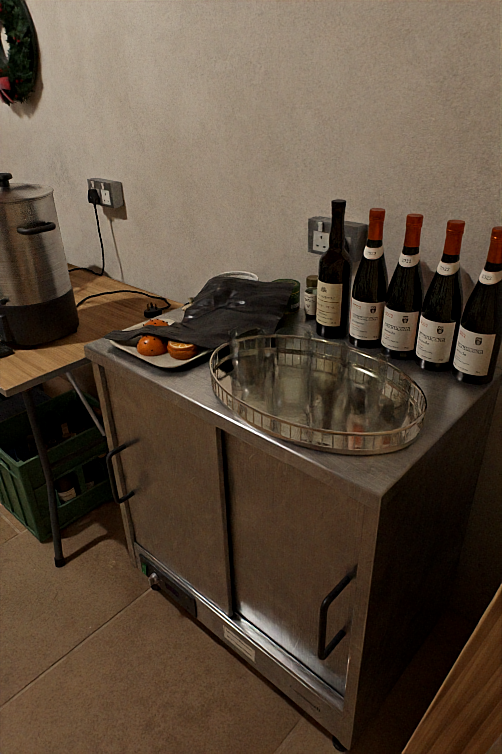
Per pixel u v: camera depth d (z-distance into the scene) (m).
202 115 1.527
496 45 0.988
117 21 1.610
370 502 0.831
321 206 1.376
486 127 1.051
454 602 1.594
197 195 1.665
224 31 1.371
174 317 1.421
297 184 1.400
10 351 1.505
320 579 1.083
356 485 0.839
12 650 1.539
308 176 1.368
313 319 1.389
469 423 1.073
